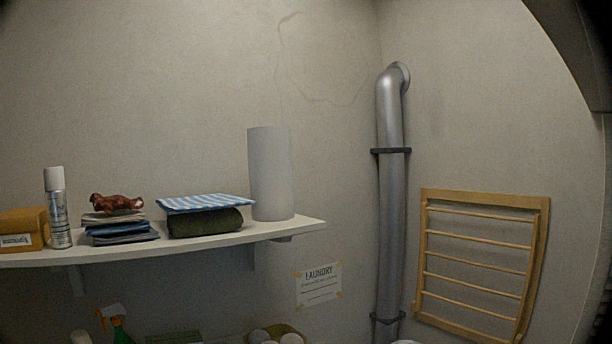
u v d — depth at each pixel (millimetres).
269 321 1023
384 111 1127
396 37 1148
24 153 615
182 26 832
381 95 1125
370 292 1255
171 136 845
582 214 564
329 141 1112
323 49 1086
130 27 751
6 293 563
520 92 729
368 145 1205
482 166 893
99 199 588
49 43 621
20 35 556
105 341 739
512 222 797
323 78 1090
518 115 749
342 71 1131
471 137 921
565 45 181
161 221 815
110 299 758
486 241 849
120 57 748
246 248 973
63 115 676
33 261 422
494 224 860
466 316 944
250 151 780
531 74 679
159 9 789
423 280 1103
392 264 1161
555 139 641
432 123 1062
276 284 1031
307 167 1071
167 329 846
